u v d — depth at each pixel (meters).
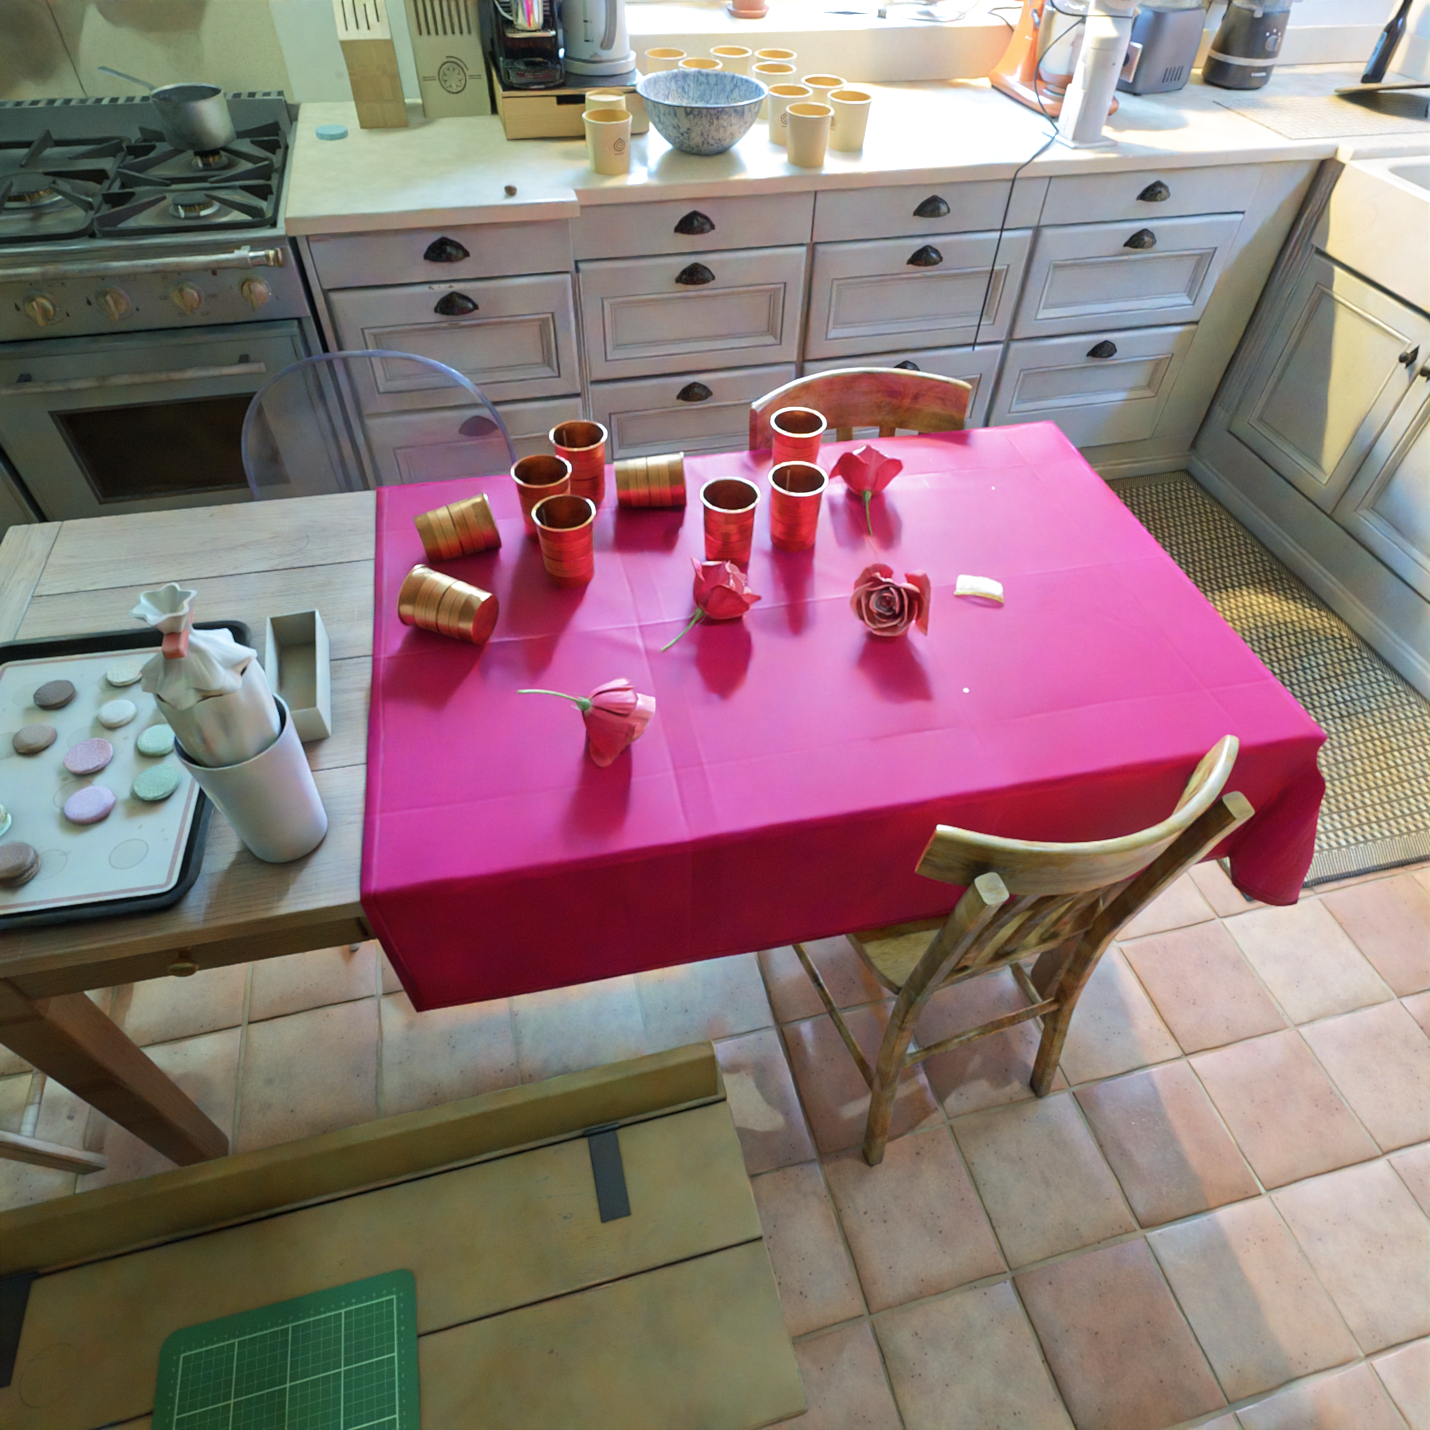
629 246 1.957
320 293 1.826
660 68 2.163
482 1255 0.961
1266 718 1.108
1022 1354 1.302
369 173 1.849
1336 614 2.402
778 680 1.131
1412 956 1.744
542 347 2.025
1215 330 2.512
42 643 1.116
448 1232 0.975
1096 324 2.382
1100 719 1.102
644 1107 1.057
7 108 1.969
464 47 2.020
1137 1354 1.306
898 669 1.150
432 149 1.957
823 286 2.121
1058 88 2.235
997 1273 1.370
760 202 1.960
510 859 0.945
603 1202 0.997
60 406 1.806
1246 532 2.635
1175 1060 1.599
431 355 1.976
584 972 1.109
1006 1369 1.290
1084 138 2.090
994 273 2.222
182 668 0.752
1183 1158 1.487
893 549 1.314
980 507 1.390
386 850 0.948
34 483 1.901
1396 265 2.085
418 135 2.016
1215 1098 1.553
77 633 1.152
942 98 2.326
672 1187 1.010
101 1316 0.916
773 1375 0.899
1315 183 2.283
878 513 1.372
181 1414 0.864
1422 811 1.972
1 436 1.817
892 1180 1.451
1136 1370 1.294
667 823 0.981
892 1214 1.419
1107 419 2.621
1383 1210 1.443
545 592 1.230
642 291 2.024
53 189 1.745
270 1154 0.956
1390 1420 1.264
